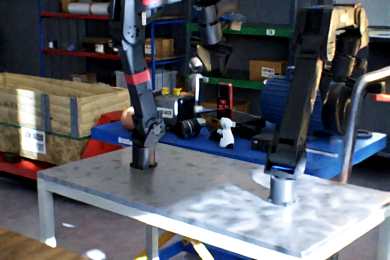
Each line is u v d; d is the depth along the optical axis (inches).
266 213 54.83
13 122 153.24
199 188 61.31
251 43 196.86
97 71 237.59
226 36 201.74
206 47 70.14
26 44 258.27
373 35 151.71
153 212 56.38
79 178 64.27
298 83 58.26
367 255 118.98
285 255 48.20
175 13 211.85
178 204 56.97
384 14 169.90
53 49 215.80
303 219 53.49
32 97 147.54
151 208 56.46
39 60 255.37
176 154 73.09
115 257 117.93
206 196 59.07
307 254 47.58
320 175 67.25
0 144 157.74
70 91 162.78
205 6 67.87
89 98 141.42
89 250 120.93
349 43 67.01
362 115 179.85
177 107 82.59
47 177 65.45
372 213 55.81
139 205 57.38
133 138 68.46
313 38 58.89
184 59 201.55
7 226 132.48
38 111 147.17
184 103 81.98
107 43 204.36
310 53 59.00
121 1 62.68
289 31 168.71
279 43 191.20
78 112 139.33
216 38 69.52
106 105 146.04
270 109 81.46
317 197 58.87
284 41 190.11
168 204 56.96
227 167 68.13
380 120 177.02
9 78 176.14
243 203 57.26
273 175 57.08
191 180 63.73
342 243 52.11
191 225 53.75
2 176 160.17
